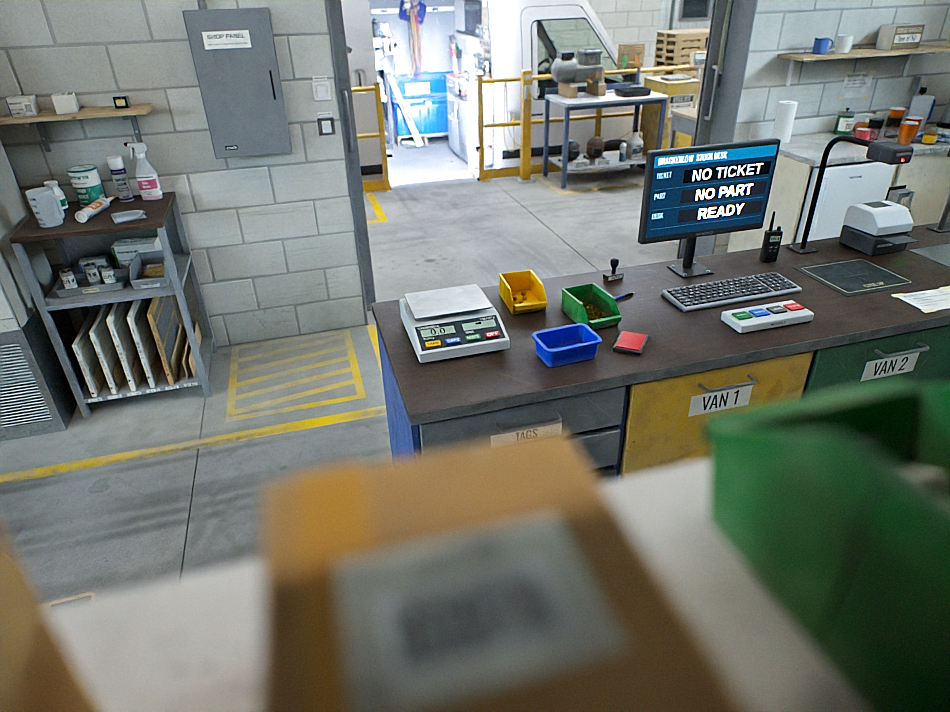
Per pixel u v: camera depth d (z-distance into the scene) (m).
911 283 2.134
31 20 2.784
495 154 6.948
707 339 1.848
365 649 0.176
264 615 0.188
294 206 3.475
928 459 0.349
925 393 0.344
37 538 2.472
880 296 2.061
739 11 3.762
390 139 7.994
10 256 2.802
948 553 0.203
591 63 6.122
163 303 3.312
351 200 3.540
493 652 0.175
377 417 3.102
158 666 0.274
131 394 3.173
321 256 3.652
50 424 3.038
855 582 0.243
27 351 2.846
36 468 2.835
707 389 1.765
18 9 2.754
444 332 1.795
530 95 6.152
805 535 0.266
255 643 0.282
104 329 3.142
